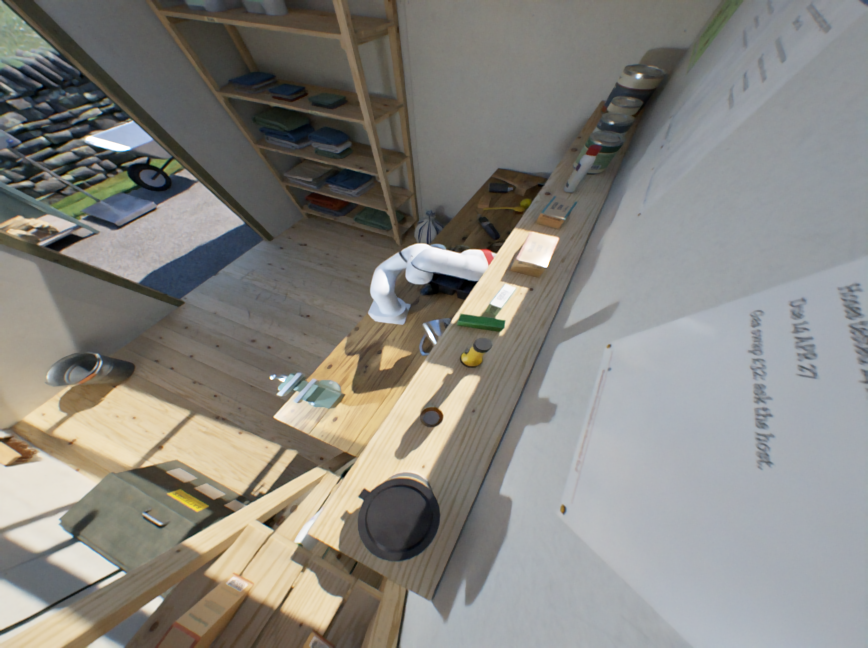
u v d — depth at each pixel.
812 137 0.176
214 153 1.765
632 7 0.927
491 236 1.329
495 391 0.475
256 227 2.295
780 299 0.135
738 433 0.119
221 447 1.553
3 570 0.931
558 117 1.319
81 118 2.686
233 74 1.640
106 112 2.801
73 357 1.623
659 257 0.281
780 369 0.117
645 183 0.490
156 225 2.593
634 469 0.160
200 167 1.735
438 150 1.748
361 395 0.908
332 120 1.840
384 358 0.982
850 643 0.068
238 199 2.051
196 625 0.334
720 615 0.093
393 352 0.996
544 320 0.557
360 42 1.135
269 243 2.474
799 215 0.152
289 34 1.426
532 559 0.201
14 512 1.136
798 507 0.090
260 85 1.541
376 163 1.619
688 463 0.132
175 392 1.721
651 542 0.127
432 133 1.651
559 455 0.247
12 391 1.522
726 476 0.114
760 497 0.100
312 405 0.876
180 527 1.106
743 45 0.408
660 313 0.224
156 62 1.354
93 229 2.483
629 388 0.206
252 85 1.524
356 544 0.360
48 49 2.420
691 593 0.103
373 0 1.167
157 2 1.225
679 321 0.196
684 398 0.155
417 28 1.201
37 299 1.422
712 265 0.197
